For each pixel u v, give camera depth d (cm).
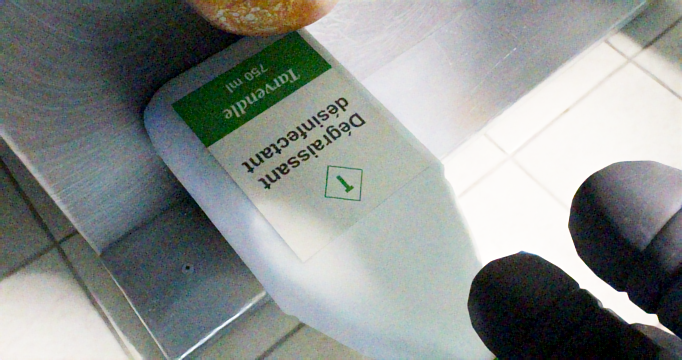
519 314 10.5
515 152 47.6
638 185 8.5
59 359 38.8
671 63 52.3
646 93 50.7
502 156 47.2
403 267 26.6
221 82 30.8
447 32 49.2
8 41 23.9
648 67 52.0
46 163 30.1
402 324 25.9
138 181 36.4
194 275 38.6
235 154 28.8
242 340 39.7
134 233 39.9
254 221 27.5
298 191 27.9
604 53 52.6
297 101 30.4
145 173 36.3
